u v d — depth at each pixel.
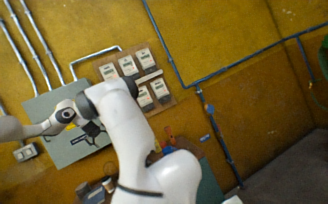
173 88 1.467
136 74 1.332
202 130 1.524
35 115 1.075
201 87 1.535
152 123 1.409
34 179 1.183
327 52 1.474
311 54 1.596
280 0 1.630
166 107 1.428
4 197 1.136
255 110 1.677
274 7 1.710
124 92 0.426
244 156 1.627
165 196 0.351
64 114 0.774
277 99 1.752
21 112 1.177
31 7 1.213
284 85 1.782
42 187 1.194
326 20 1.382
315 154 1.536
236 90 1.629
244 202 1.391
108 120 0.389
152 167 0.400
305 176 1.370
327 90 1.610
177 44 1.490
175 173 0.373
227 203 0.633
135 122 0.389
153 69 1.368
